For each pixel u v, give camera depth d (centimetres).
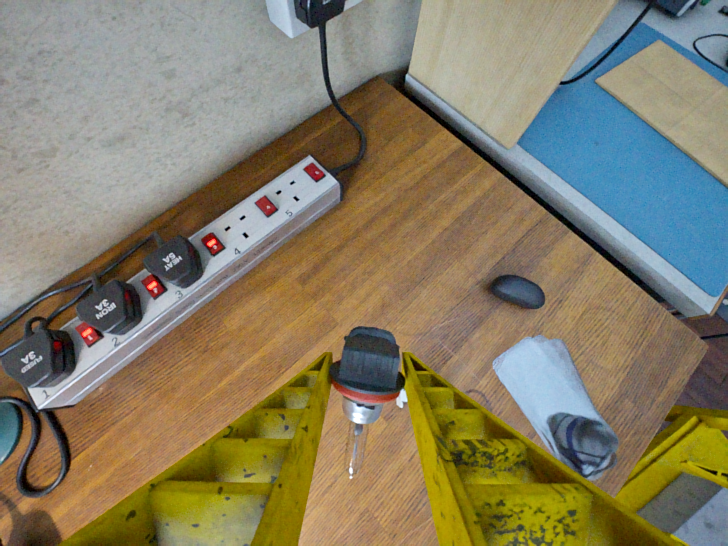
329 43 39.0
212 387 32.8
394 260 38.6
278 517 5.0
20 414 31.0
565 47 31.5
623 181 43.9
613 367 34.9
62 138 26.3
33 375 26.5
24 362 26.8
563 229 41.0
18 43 20.4
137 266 37.2
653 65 52.3
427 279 37.9
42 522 28.1
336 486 30.1
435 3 38.9
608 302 37.6
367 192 41.9
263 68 35.1
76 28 22.0
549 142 45.9
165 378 32.9
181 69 29.1
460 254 39.2
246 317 35.5
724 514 65.4
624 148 46.0
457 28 38.9
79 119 26.2
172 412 31.8
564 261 39.3
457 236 40.0
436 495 6.7
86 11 21.7
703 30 57.5
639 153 45.8
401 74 54.9
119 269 37.0
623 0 59.7
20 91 22.3
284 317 35.7
